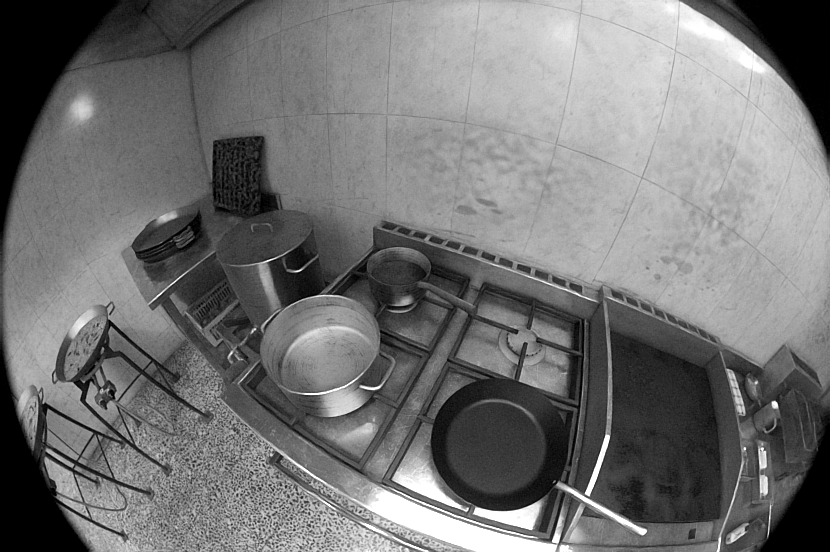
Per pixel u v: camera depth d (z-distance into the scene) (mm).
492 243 835
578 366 631
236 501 833
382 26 503
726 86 203
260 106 830
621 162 506
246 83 769
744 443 319
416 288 706
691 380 559
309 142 868
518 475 417
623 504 338
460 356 688
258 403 491
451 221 850
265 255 709
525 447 461
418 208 872
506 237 800
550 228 715
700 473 330
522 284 799
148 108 680
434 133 684
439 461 416
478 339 734
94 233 651
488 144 644
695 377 566
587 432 474
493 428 494
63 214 408
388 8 456
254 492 900
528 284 789
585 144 527
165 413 1053
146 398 1071
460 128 645
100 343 518
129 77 446
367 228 1024
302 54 625
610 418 423
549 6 327
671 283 604
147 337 1155
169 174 1027
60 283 464
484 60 494
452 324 769
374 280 693
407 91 626
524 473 419
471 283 886
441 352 694
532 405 517
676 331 612
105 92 357
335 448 484
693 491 301
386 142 760
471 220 817
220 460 971
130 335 1016
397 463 445
